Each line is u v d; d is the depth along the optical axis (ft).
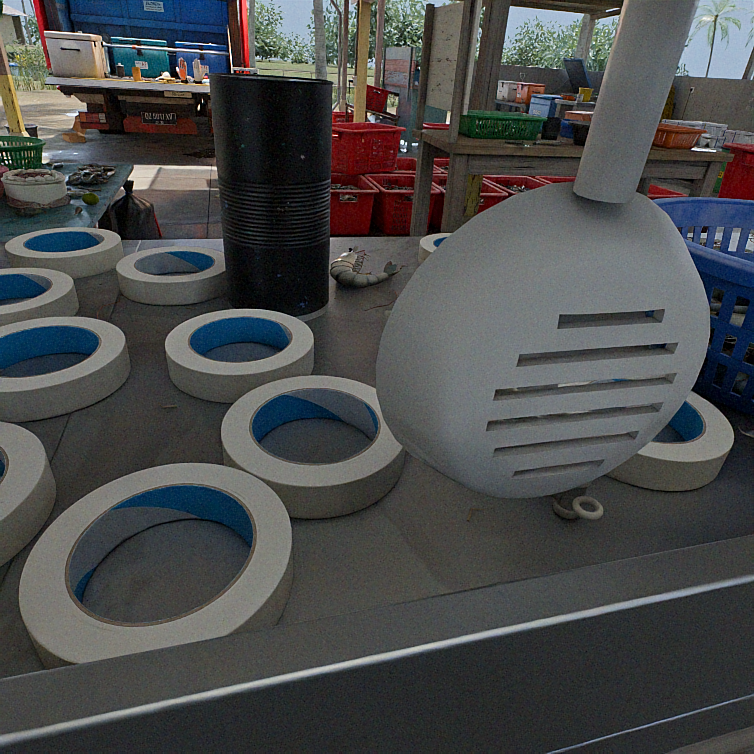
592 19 37.101
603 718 0.621
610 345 0.523
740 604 0.558
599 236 0.486
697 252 1.167
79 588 0.765
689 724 0.707
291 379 1.188
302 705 0.443
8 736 0.374
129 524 0.866
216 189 15.396
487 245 0.502
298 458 1.076
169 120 20.731
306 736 0.470
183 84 17.938
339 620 0.467
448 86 6.643
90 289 1.744
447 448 0.562
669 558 0.552
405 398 0.565
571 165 7.055
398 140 13.462
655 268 0.496
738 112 26.977
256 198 1.418
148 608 0.768
